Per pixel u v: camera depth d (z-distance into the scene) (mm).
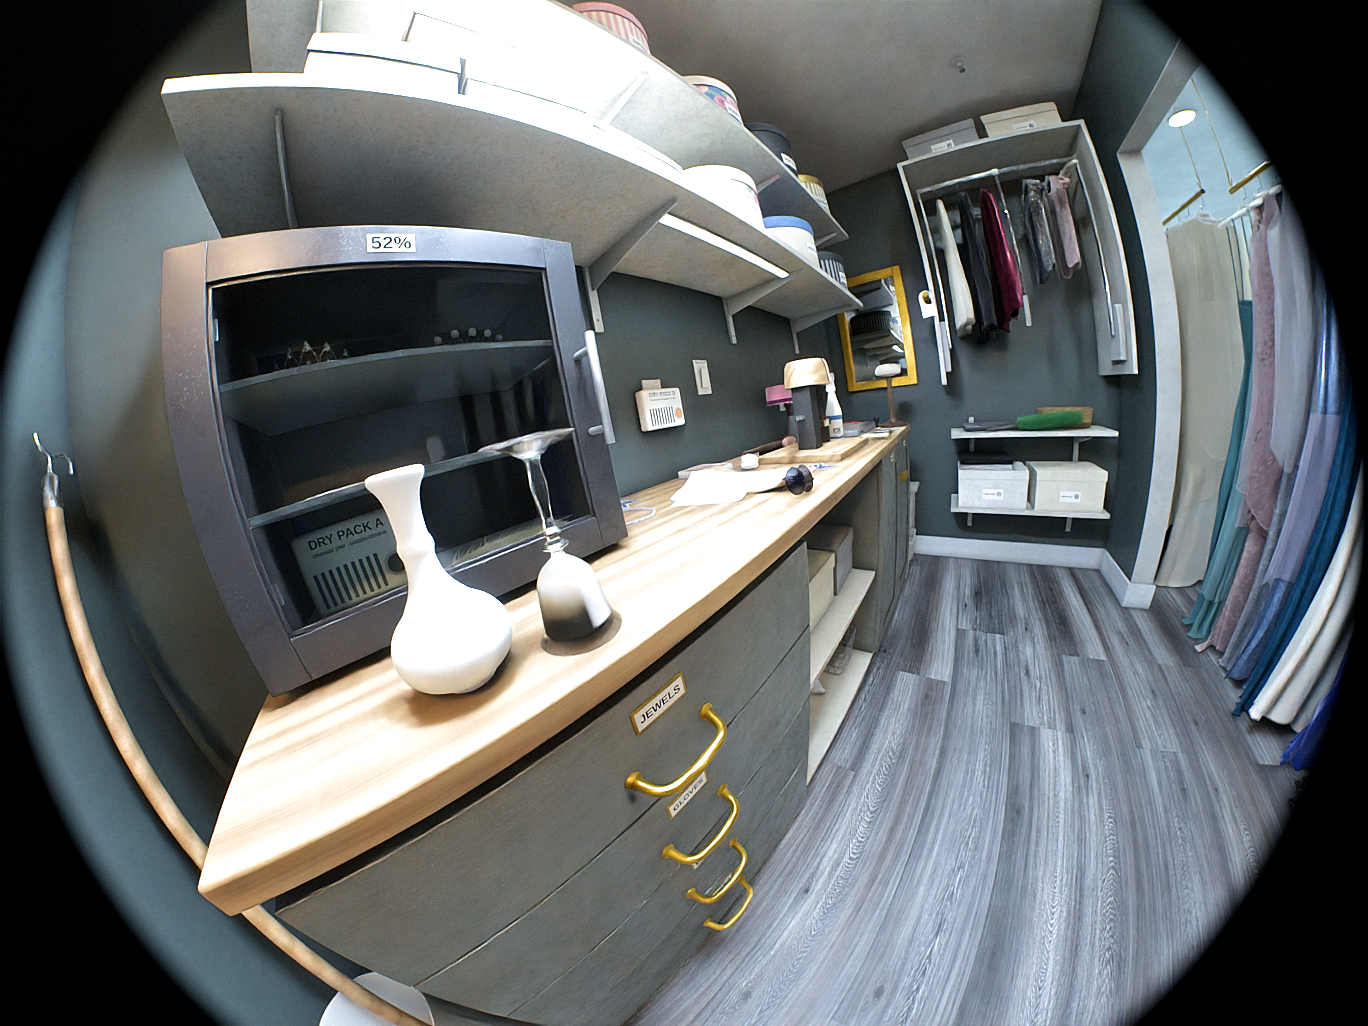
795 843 645
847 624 837
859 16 443
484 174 344
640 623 280
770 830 543
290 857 73
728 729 381
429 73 190
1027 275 1076
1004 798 534
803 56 652
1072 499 1079
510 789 186
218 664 264
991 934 267
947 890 401
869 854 558
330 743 153
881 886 473
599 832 240
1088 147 450
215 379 142
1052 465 1202
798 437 962
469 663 190
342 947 75
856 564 1099
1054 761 542
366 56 132
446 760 152
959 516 1728
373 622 254
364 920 93
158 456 201
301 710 182
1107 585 1025
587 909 225
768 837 542
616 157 384
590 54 361
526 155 334
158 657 185
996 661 978
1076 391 1087
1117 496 1010
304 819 94
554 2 235
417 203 346
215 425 146
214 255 113
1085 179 571
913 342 1633
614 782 253
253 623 171
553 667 236
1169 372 565
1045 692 755
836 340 1947
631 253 713
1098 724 546
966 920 321
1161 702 447
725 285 1020
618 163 399
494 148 302
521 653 259
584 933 219
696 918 376
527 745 187
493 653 207
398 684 224
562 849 212
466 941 138
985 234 1004
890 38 501
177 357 110
